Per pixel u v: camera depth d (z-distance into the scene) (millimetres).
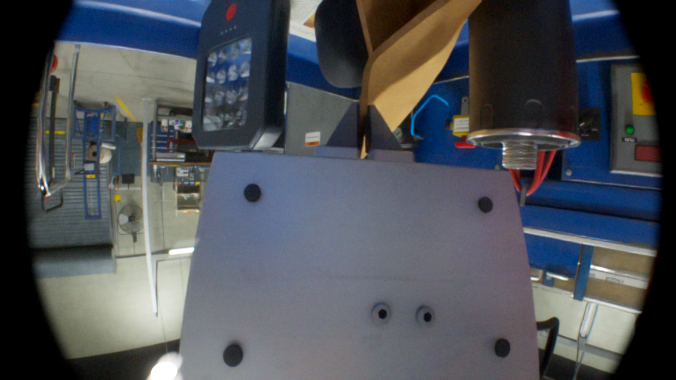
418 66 157
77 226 4108
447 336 71
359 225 83
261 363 64
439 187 91
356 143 121
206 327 66
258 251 76
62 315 3818
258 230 79
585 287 425
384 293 75
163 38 211
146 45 201
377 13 129
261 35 162
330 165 90
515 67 121
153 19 201
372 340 70
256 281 73
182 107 3591
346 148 116
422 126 700
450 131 631
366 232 82
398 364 68
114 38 179
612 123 324
